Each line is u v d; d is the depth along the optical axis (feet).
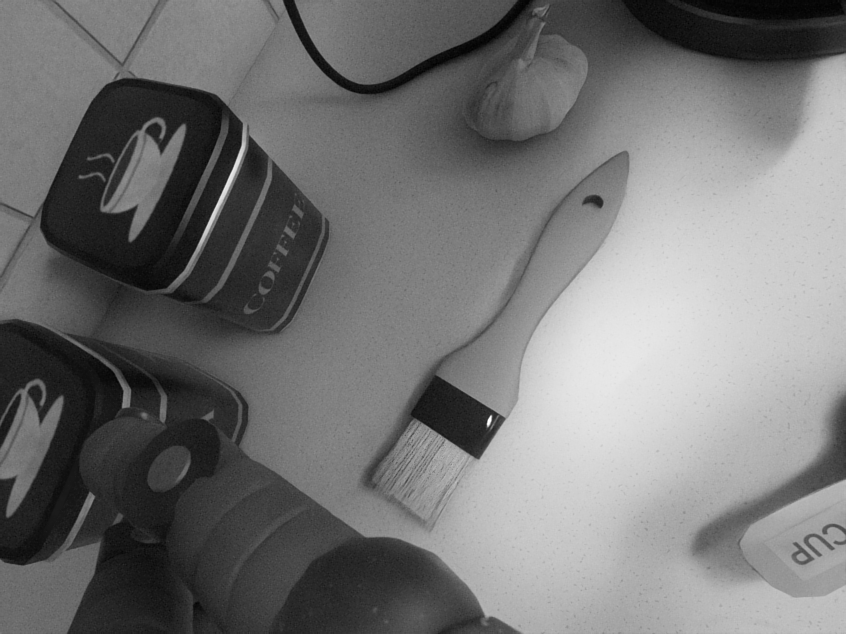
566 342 0.810
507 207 0.893
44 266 1.047
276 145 1.132
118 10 0.907
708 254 0.756
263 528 0.171
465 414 0.816
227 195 0.693
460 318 0.888
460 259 0.909
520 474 0.799
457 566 0.809
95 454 0.253
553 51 0.777
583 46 0.896
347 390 0.946
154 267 0.655
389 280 0.956
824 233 0.708
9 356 0.736
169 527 0.195
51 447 0.664
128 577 0.221
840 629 0.628
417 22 1.047
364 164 1.030
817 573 0.550
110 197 0.716
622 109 0.847
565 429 0.786
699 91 0.806
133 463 0.229
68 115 0.930
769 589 0.658
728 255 0.746
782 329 0.704
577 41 0.902
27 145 0.900
